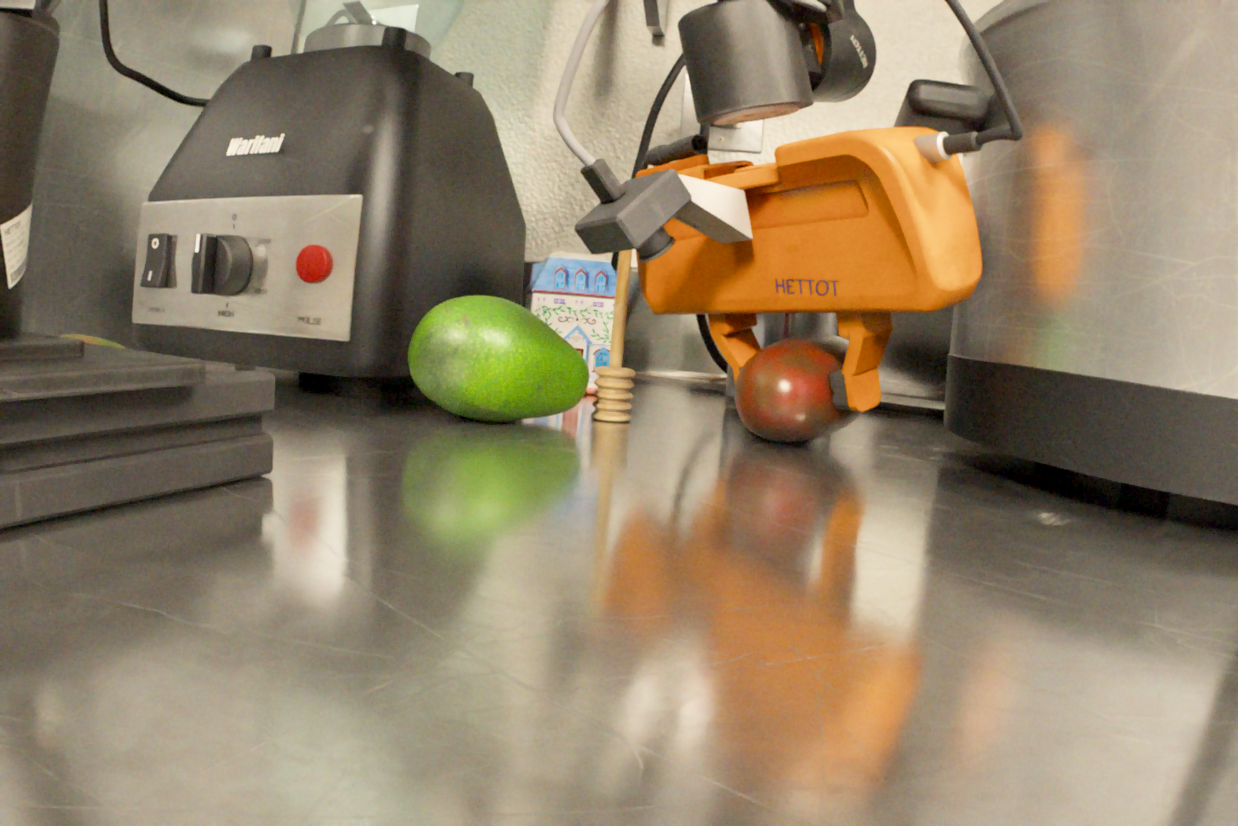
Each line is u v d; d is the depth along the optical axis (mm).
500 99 687
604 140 673
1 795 58
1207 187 229
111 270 533
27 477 142
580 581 169
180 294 413
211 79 607
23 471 142
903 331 609
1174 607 163
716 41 337
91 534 149
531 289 514
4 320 152
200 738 85
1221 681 118
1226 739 96
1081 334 277
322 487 222
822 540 217
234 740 87
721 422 448
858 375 356
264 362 407
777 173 343
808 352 375
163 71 543
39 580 118
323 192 391
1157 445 249
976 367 342
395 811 80
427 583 157
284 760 85
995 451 423
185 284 411
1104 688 121
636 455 324
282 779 81
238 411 210
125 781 71
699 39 342
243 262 393
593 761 98
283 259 396
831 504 263
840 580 183
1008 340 317
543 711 110
